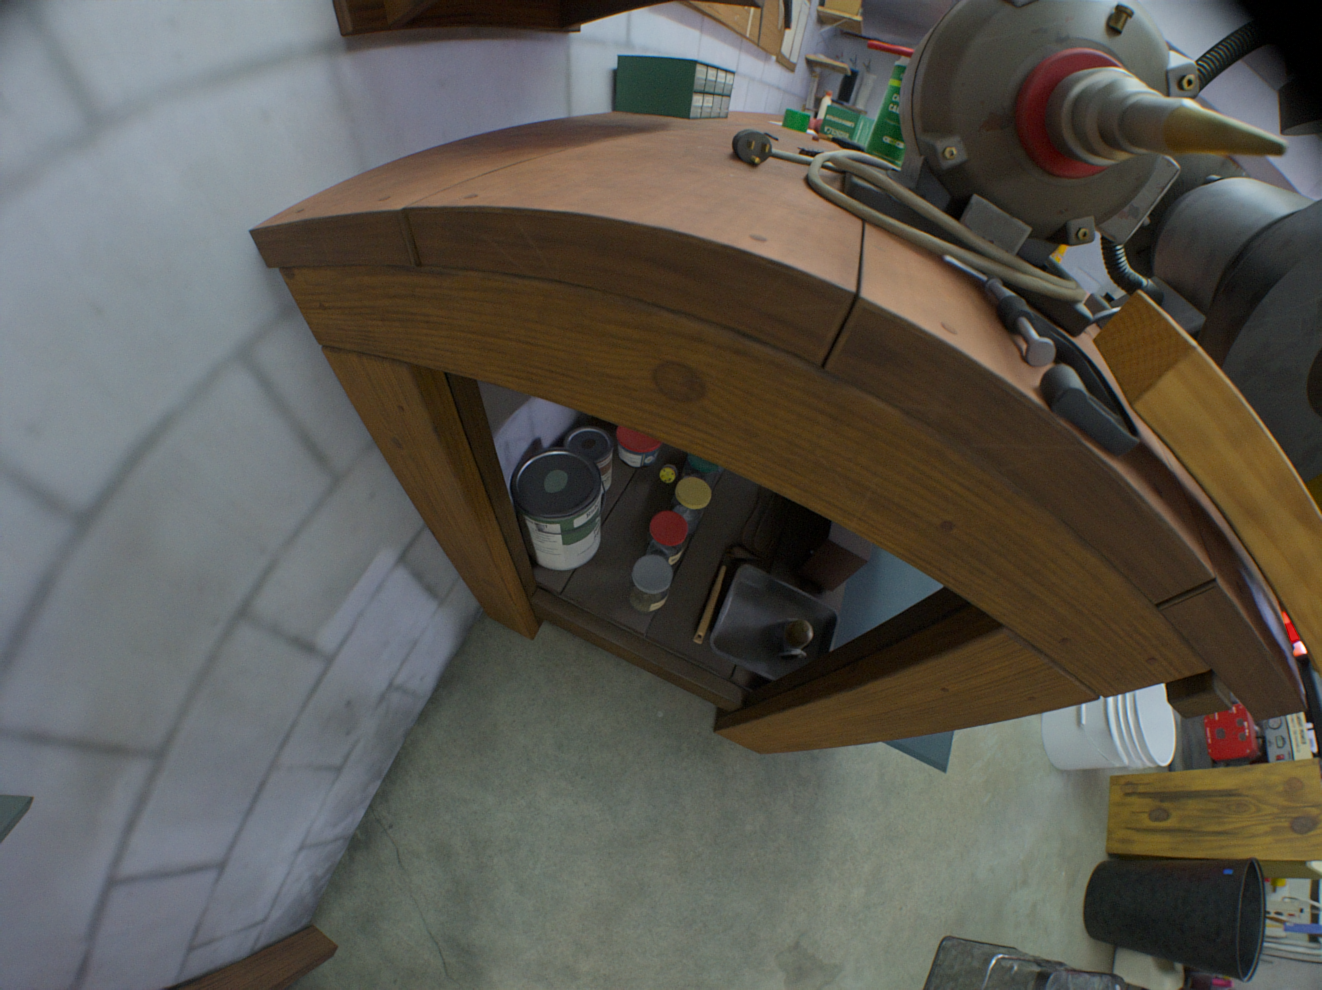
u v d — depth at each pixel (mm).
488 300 191
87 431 149
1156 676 130
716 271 132
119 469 184
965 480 145
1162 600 103
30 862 135
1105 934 529
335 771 650
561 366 217
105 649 212
